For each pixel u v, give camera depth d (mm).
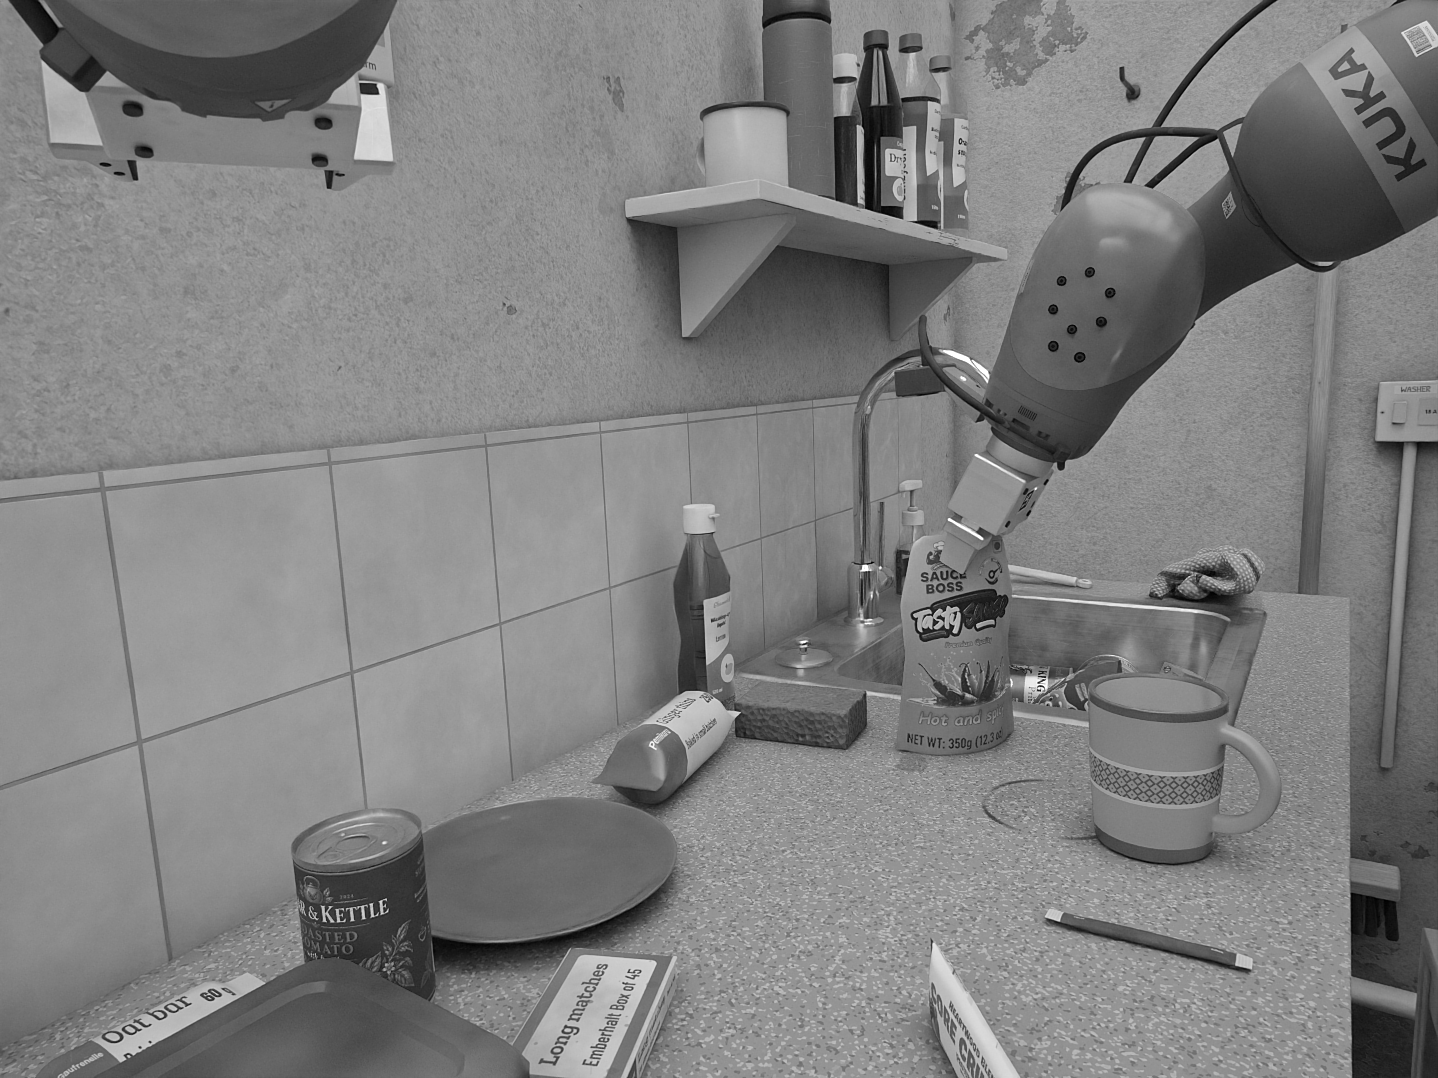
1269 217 701
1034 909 632
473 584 815
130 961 597
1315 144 639
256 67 270
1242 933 598
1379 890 1522
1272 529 1592
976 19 1698
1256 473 1591
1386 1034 1629
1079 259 727
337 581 704
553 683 907
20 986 547
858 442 1293
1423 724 1530
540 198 871
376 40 302
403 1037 441
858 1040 517
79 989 573
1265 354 1557
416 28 748
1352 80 626
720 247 1025
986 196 1737
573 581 923
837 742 907
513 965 595
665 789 790
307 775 692
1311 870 667
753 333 1195
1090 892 650
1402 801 1562
